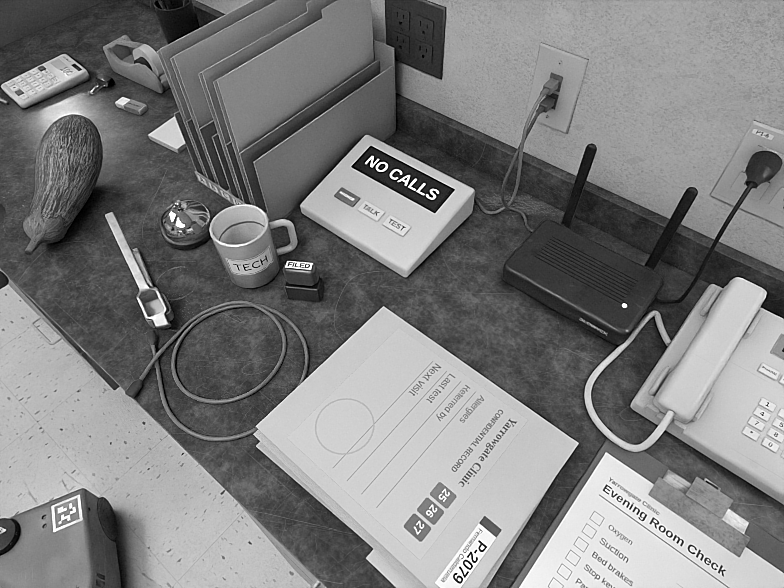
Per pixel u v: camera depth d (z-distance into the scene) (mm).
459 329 753
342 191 867
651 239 804
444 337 746
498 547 566
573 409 679
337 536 598
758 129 629
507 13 745
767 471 603
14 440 1458
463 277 806
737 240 739
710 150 685
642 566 570
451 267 818
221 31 772
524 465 616
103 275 825
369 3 845
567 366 715
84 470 1405
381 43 892
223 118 777
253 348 742
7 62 1183
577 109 769
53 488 1380
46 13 1301
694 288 784
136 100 1089
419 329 754
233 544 1292
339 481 610
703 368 630
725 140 666
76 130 882
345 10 813
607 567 570
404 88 963
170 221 829
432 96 932
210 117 833
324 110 873
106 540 1231
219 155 831
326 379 686
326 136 862
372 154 892
